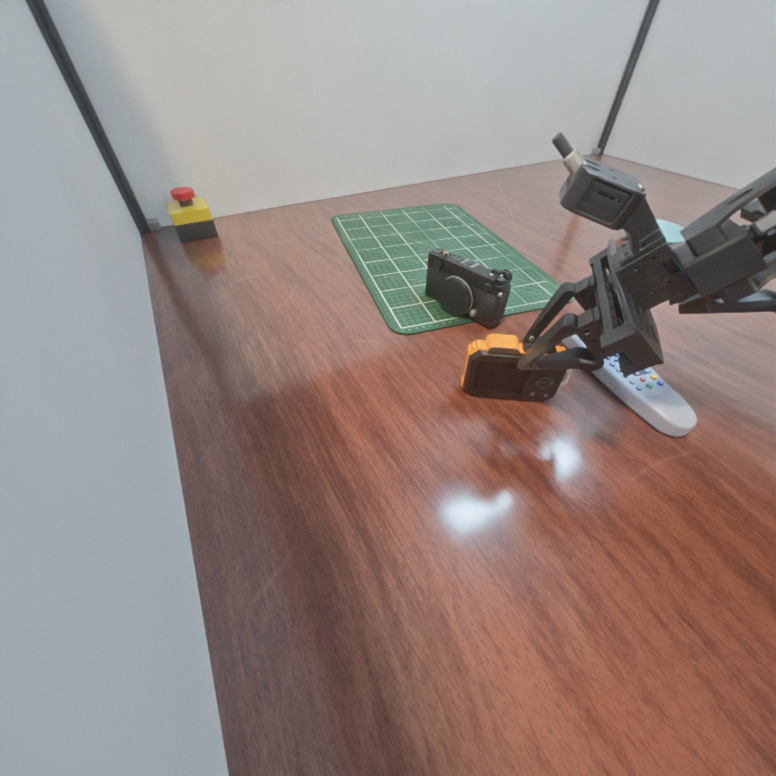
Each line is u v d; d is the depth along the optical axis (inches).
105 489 7.27
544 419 14.80
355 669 8.99
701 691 8.75
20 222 8.19
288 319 19.70
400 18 27.73
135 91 23.27
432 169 36.97
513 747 8.03
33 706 3.91
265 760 7.86
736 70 33.95
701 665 9.10
